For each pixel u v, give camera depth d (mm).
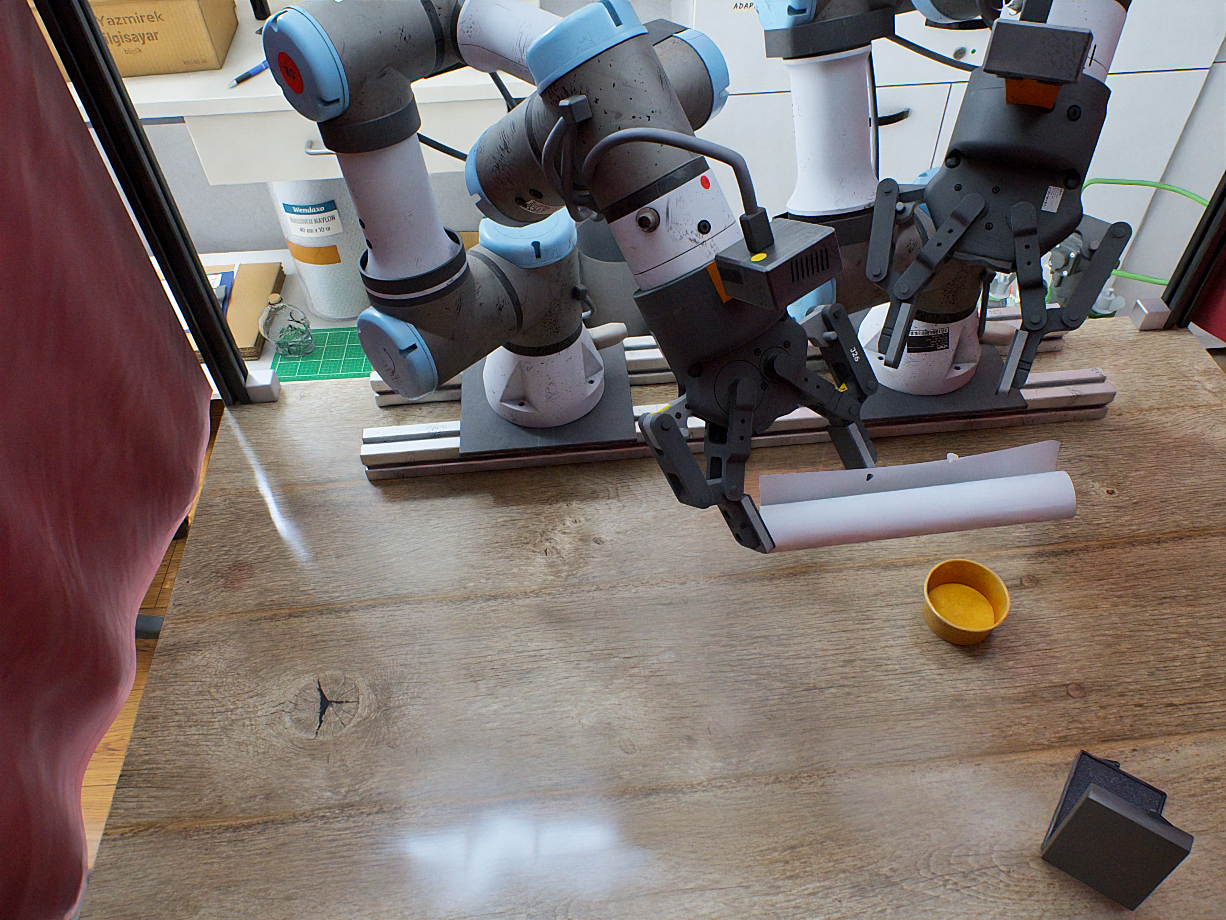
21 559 673
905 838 705
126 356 843
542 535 915
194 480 965
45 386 732
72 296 760
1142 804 706
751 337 487
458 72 1587
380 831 722
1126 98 1803
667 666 812
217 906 688
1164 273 2140
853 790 732
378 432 964
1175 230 2053
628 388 988
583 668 813
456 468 968
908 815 717
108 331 814
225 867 707
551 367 914
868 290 839
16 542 669
